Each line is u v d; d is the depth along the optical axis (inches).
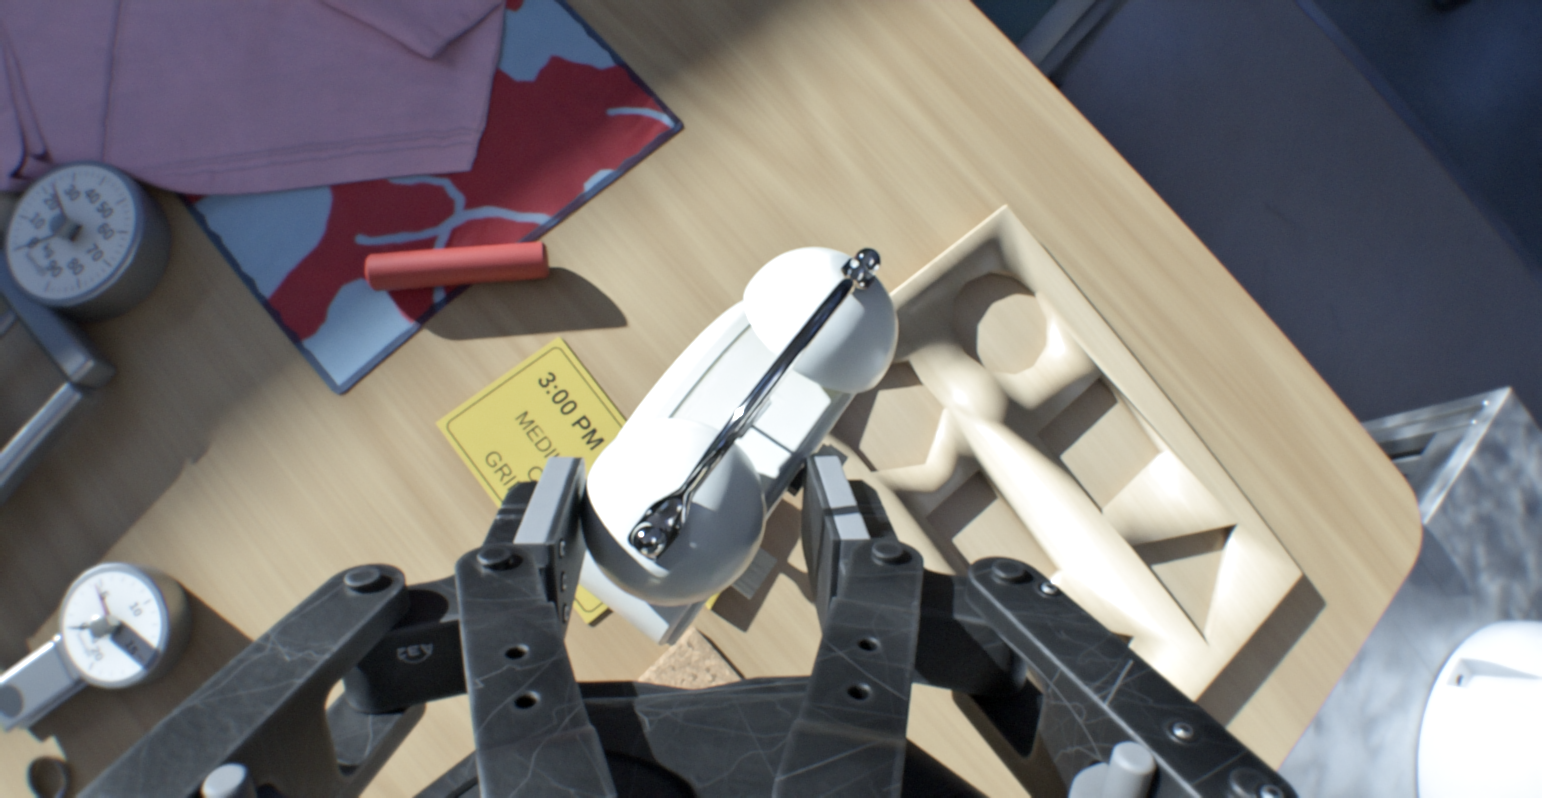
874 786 2.99
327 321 15.96
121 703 13.80
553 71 17.93
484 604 4.44
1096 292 19.03
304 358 15.76
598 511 5.89
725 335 7.10
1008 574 4.87
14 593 13.80
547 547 5.17
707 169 18.06
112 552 14.34
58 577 14.04
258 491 15.08
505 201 17.11
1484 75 65.69
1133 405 17.94
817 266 6.76
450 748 14.71
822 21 19.40
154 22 16.55
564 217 17.28
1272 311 55.51
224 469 15.05
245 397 15.40
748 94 18.64
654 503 5.70
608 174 17.62
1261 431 19.00
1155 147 56.78
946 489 16.81
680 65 18.51
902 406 17.37
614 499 5.82
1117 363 18.10
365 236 16.45
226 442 15.16
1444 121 63.16
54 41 16.07
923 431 17.33
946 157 19.14
